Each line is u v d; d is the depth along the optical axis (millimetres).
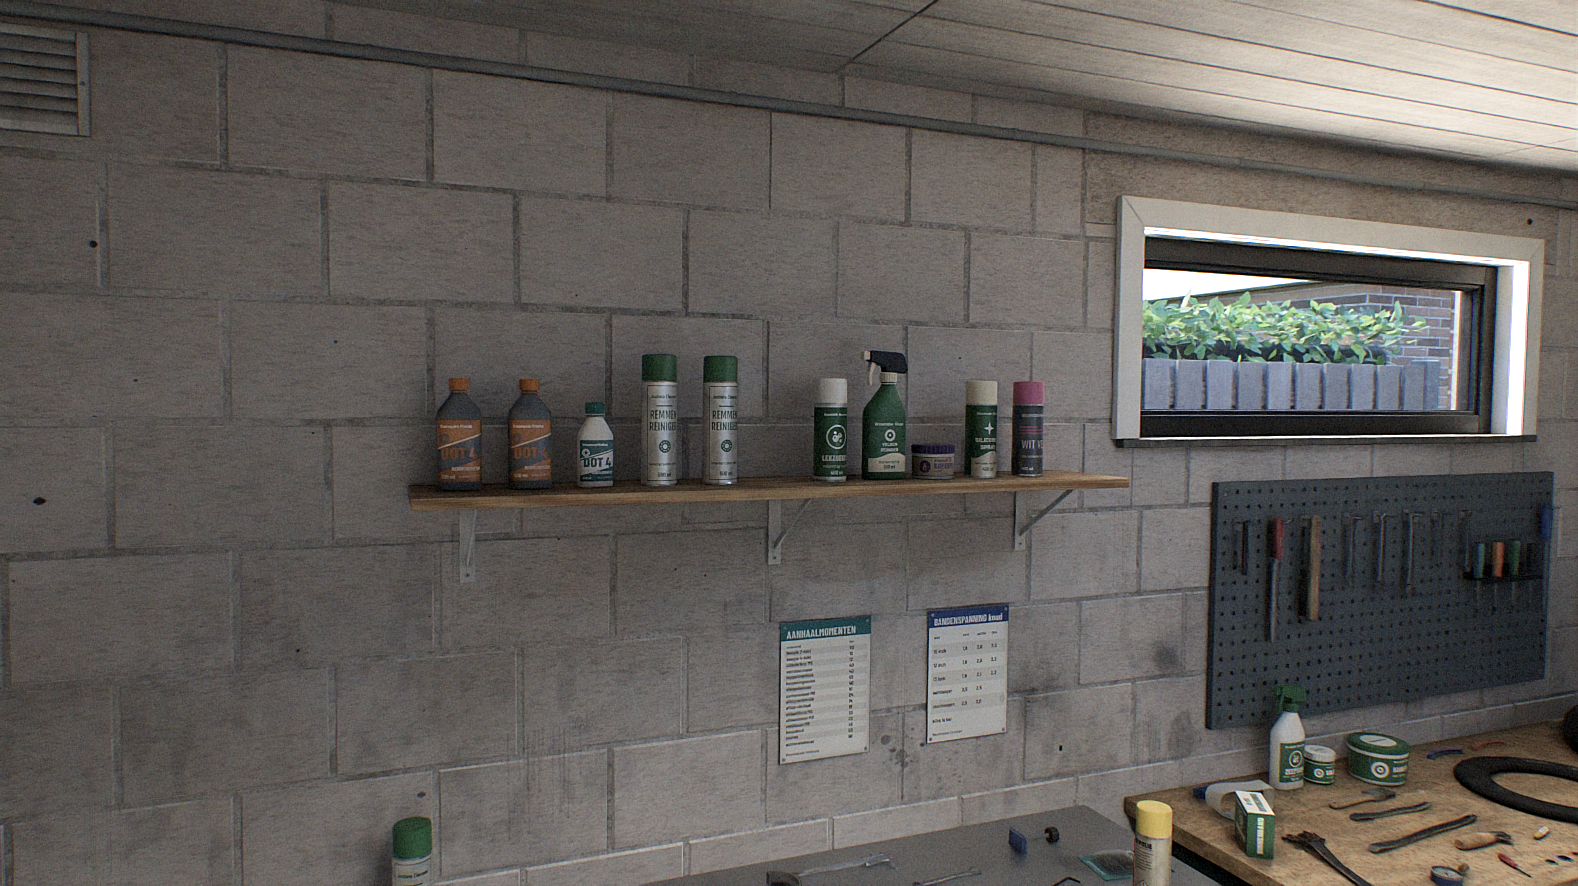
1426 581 2723
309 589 1697
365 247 1704
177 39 1587
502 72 1740
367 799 1748
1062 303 2253
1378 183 2564
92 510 1573
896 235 2086
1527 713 2951
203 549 1639
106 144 1557
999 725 2237
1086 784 2345
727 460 1804
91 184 1552
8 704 1545
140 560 1601
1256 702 2506
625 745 1924
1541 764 2565
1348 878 1987
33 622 1551
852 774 2109
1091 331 2294
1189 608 2437
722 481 1802
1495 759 2596
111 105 1558
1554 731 2887
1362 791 2400
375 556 1734
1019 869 2013
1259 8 1654
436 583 1779
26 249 1525
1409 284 2785
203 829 1654
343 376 1701
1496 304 2902
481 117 1765
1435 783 2486
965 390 2168
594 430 1726
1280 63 1921
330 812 1726
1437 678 2759
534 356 1820
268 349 1656
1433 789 2447
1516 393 2857
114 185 1564
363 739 1741
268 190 1644
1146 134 2320
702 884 1940
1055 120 2222
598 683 1893
